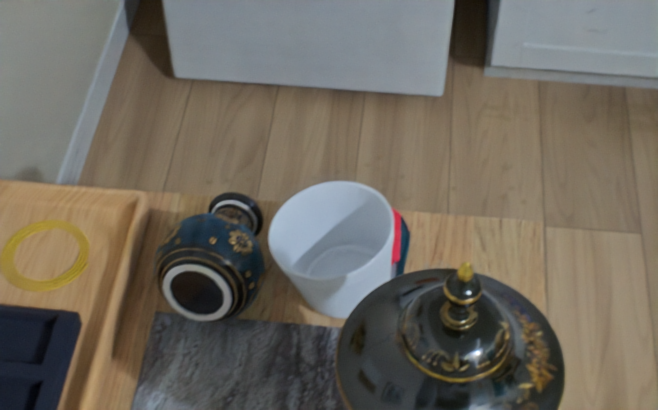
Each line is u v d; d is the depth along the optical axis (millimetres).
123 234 995
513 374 623
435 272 690
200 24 2036
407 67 2068
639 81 2194
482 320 608
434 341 601
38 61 1778
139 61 2250
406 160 2069
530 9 1978
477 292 585
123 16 2253
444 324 606
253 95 2184
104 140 2099
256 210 972
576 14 1976
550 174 2047
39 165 1825
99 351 885
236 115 2146
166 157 2070
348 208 949
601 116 2151
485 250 995
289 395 892
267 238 1003
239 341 927
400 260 973
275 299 957
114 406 885
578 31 2007
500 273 977
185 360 914
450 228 1012
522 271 979
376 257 869
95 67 2108
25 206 1016
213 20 2025
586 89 2202
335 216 956
